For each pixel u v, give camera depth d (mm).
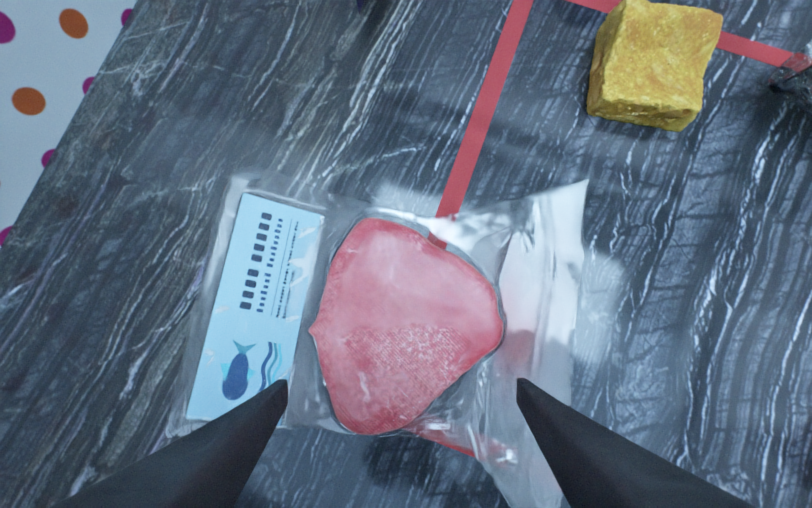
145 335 205
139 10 239
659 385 197
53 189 220
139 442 197
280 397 113
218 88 229
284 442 195
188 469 70
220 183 219
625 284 205
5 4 179
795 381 196
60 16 203
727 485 188
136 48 234
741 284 204
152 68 232
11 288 211
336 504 190
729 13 231
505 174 217
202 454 75
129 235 215
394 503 190
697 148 217
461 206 214
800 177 214
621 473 69
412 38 232
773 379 196
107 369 203
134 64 232
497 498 189
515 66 228
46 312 208
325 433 196
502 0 235
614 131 220
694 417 194
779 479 188
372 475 192
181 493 64
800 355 198
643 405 195
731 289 204
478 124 222
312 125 224
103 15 223
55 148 224
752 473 189
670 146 218
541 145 219
